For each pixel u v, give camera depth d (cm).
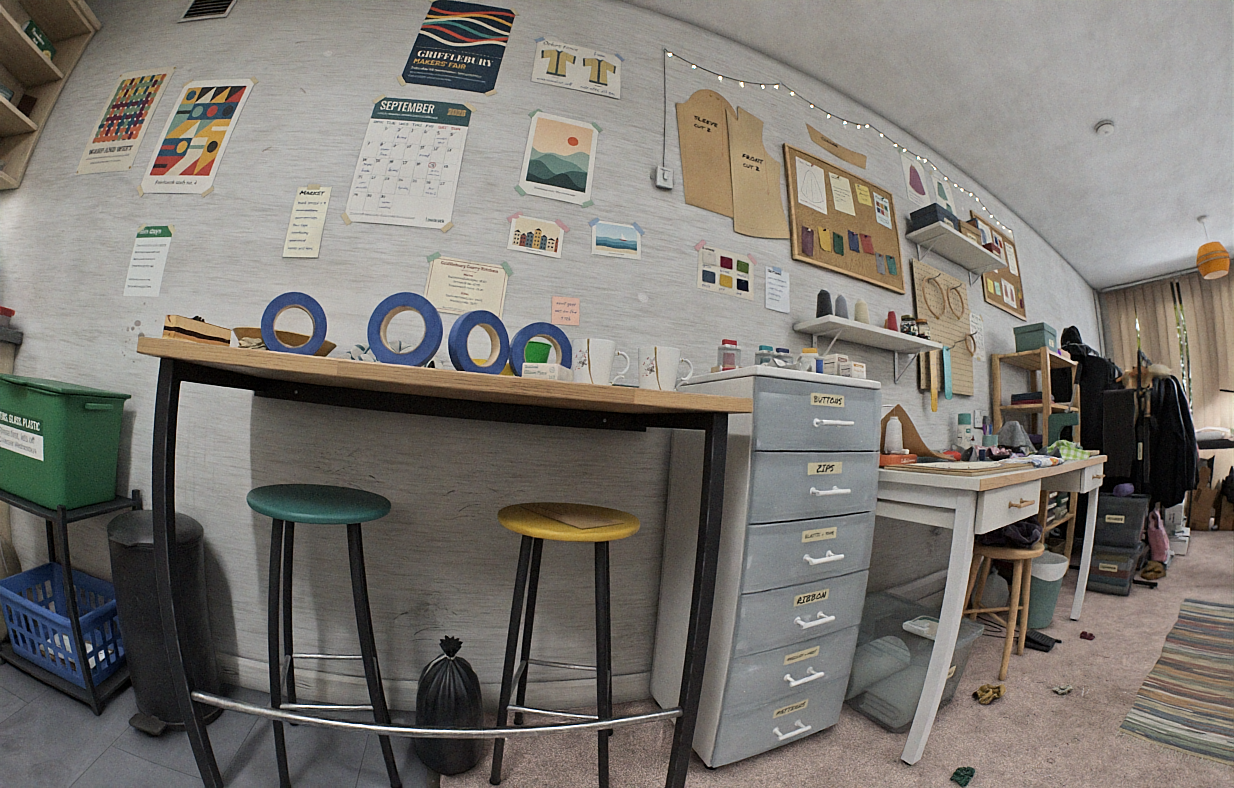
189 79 86.7
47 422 48.3
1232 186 81.6
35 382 47.1
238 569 84.2
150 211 82.6
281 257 95.9
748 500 84.5
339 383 77.2
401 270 105.5
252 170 94.0
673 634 103.9
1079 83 102.5
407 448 102.0
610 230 123.6
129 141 79.3
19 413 44.8
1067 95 112.5
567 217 120.3
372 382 62.9
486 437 108.1
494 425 109.0
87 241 74.1
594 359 83.8
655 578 117.4
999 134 158.0
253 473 88.9
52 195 67.8
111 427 68.0
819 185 150.7
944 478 79.6
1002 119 147.1
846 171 156.8
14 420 43.9
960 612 70.9
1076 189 171.1
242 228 92.6
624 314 122.4
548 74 123.2
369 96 105.9
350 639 91.3
